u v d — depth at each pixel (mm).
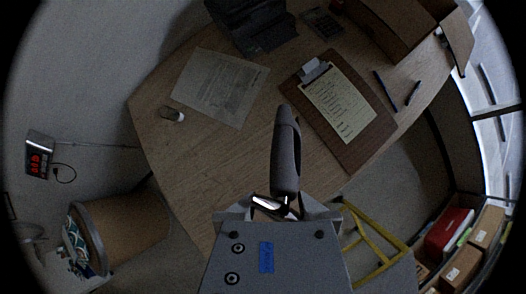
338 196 1221
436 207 1024
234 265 76
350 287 55
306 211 131
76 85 306
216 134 484
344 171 426
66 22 127
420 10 173
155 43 453
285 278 68
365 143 417
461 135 704
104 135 609
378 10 229
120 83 477
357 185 1201
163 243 1434
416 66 394
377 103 415
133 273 1515
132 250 857
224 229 103
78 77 294
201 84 500
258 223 107
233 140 475
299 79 453
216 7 341
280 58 468
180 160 499
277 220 151
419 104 391
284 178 172
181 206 491
